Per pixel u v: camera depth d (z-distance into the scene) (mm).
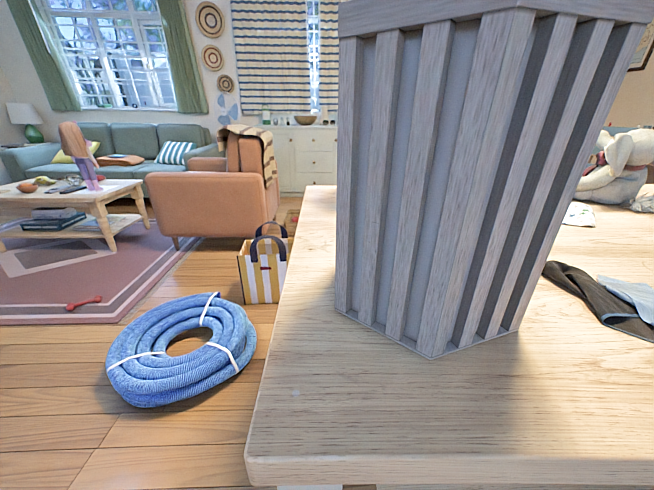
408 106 236
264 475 226
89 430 975
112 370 1029
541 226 282
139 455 905
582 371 293
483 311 318
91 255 2088
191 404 1055
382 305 333
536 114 209
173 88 3244
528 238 271
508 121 217
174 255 2094
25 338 1357
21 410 1042
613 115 2907
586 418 249
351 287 356
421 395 266
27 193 1993
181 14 2915
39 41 3023
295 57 3117
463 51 200
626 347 323
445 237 243
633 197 751
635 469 228
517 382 280
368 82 251
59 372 1185
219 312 1310
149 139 3245
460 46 200
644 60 2630
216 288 1725
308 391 269
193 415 1018
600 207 772
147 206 3135
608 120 2955
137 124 3220
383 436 233
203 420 1001
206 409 1037
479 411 253
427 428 239
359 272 338
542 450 225
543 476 232
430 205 254
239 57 3100
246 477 850
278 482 231
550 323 356
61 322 1446
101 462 889
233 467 873
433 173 242
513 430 239
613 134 1916
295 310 375
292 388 271
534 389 273
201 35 3089
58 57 3101
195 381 1013
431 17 194
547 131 230
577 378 285
